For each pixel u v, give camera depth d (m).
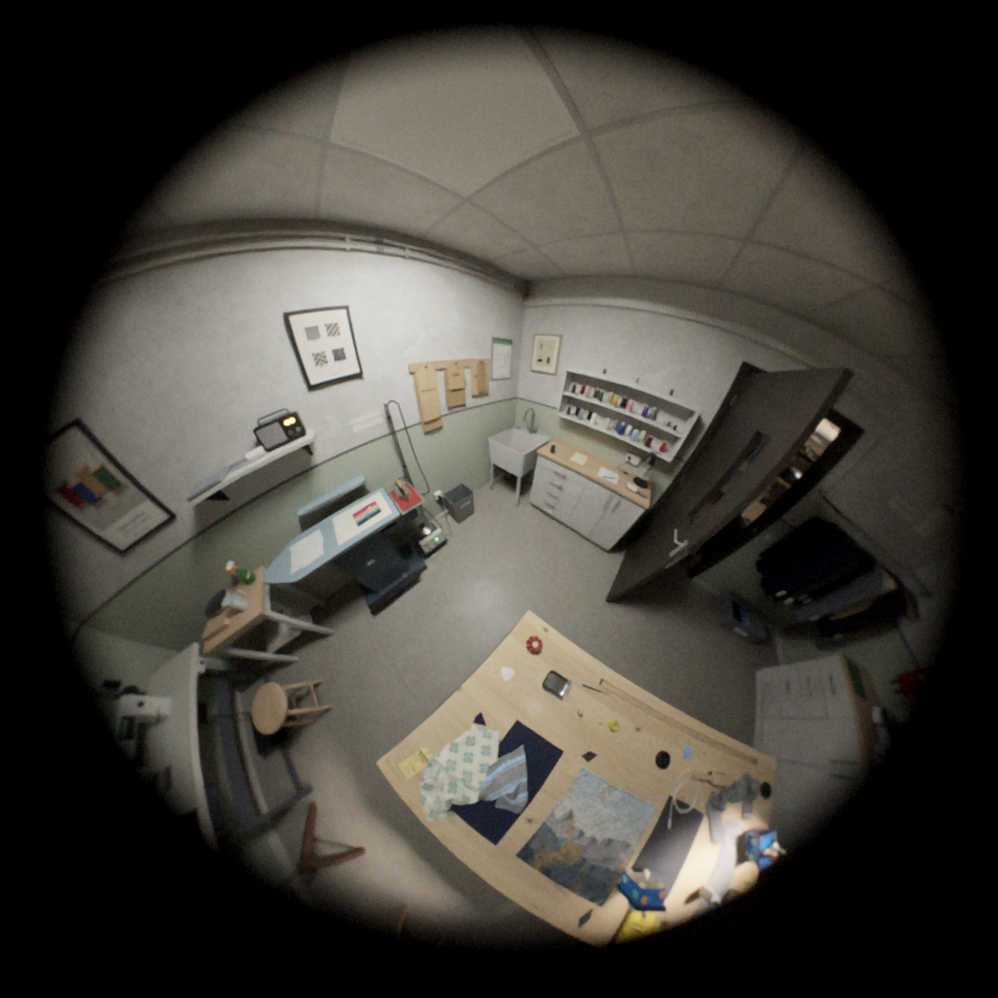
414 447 1.432
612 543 1.721
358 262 0.443
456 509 1.923
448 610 1.364
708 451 0.955
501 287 1.125
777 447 0.323
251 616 0.428
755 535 0.887
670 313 0.738
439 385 1.311
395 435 1.195
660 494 1.509
